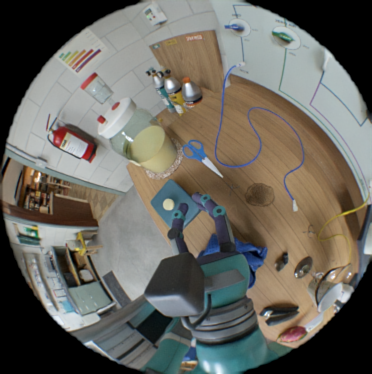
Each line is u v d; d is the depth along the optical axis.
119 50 0.260
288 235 0.190
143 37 0.244
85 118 0.503
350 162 0.071
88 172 0.838
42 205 1.621
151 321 0.249
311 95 0.086
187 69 0.404
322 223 0.160
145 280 1.103
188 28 0.139
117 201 1.490
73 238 1.170
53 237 0.762
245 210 0.234
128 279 1.164
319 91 0.063
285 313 0.107
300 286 0.133
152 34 0.210
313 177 0.194
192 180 0.283
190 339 0.140
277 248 0.191
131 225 1.328
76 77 0.215
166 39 0.227
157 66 0.534
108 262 1.321
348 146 0.063
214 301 0.056
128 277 1.171
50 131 0.270
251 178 0.245
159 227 0.279
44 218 0.583
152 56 0.437
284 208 0.208
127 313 0.187
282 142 0.238
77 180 0.768
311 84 0.067
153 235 1.214
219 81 0.354
